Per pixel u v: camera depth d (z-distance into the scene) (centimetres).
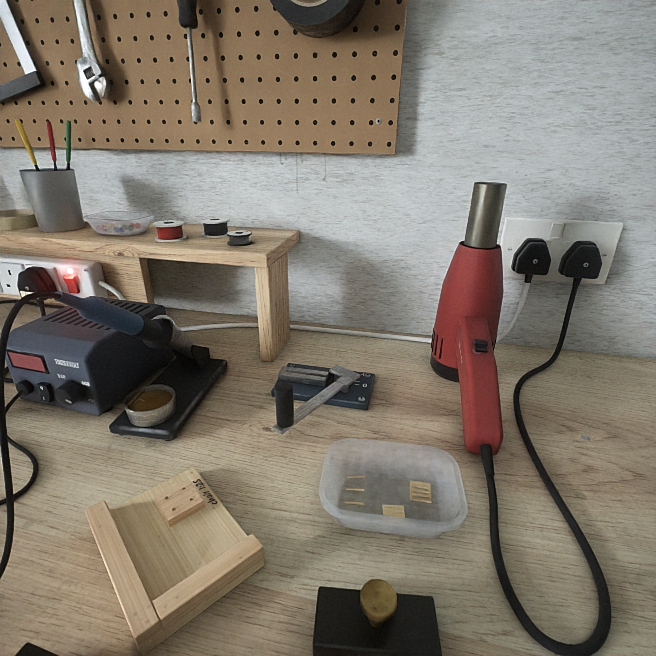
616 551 31.2
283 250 55.9
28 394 45.5
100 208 69.4
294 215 62.3
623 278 55.7
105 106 59.6
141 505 33.5
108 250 54.5
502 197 44.6
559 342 57.5
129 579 26.7
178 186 64.6
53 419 44.9
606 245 53.7
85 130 61.8
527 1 45.9
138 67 56.2
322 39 50.0
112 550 28.6
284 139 55.9
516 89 49.5
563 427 44.6
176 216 66.9
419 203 57.6
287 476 37.7
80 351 42.4
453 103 51.6
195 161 62.3
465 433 41.0
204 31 52.5
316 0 48.5
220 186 63.0
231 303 71.6
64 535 31.9
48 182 56.2
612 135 49.3
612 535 32.5
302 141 55.5
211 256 51.4
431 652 22.9
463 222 57.3
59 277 60.7
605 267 54.8
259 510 34.3
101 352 43.6
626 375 54.7
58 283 60.7
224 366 53.5
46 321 47.6
